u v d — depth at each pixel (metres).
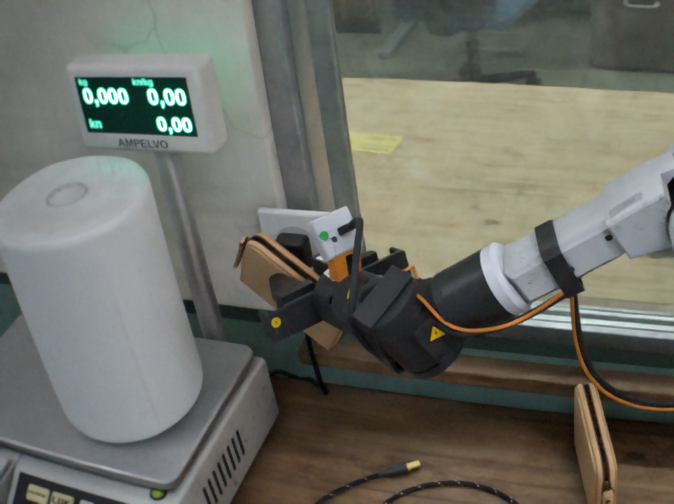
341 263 0.826
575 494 0.963
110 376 0.820
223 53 0.914
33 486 0.862
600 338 1.030
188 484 0.865
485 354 1.046
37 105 1.007
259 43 0.922
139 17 0.912
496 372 1.026
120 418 0.846
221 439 0.927
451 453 1.023
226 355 0.992
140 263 0.802
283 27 0.909
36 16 0.940
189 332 0.904
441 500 0.967
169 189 0.928
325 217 0.818
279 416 1.082
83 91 0.879
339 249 0.819
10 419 0.909
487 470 0.999
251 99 0.936
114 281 0.783
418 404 1.091
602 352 1.007
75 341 0.793
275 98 0.953
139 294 0.809
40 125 1.022
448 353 0.756
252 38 0.910
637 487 0.965
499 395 1.075
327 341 0.984
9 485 0.874
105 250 0.766
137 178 0.817
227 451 0.940
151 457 0.866
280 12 0.899
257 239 0.937
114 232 0.767
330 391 1.115
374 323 0.737
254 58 0.919
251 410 0.992
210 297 1.007
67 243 0.743
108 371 0.816
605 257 0.705
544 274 0.715
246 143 0.967
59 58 0.963
